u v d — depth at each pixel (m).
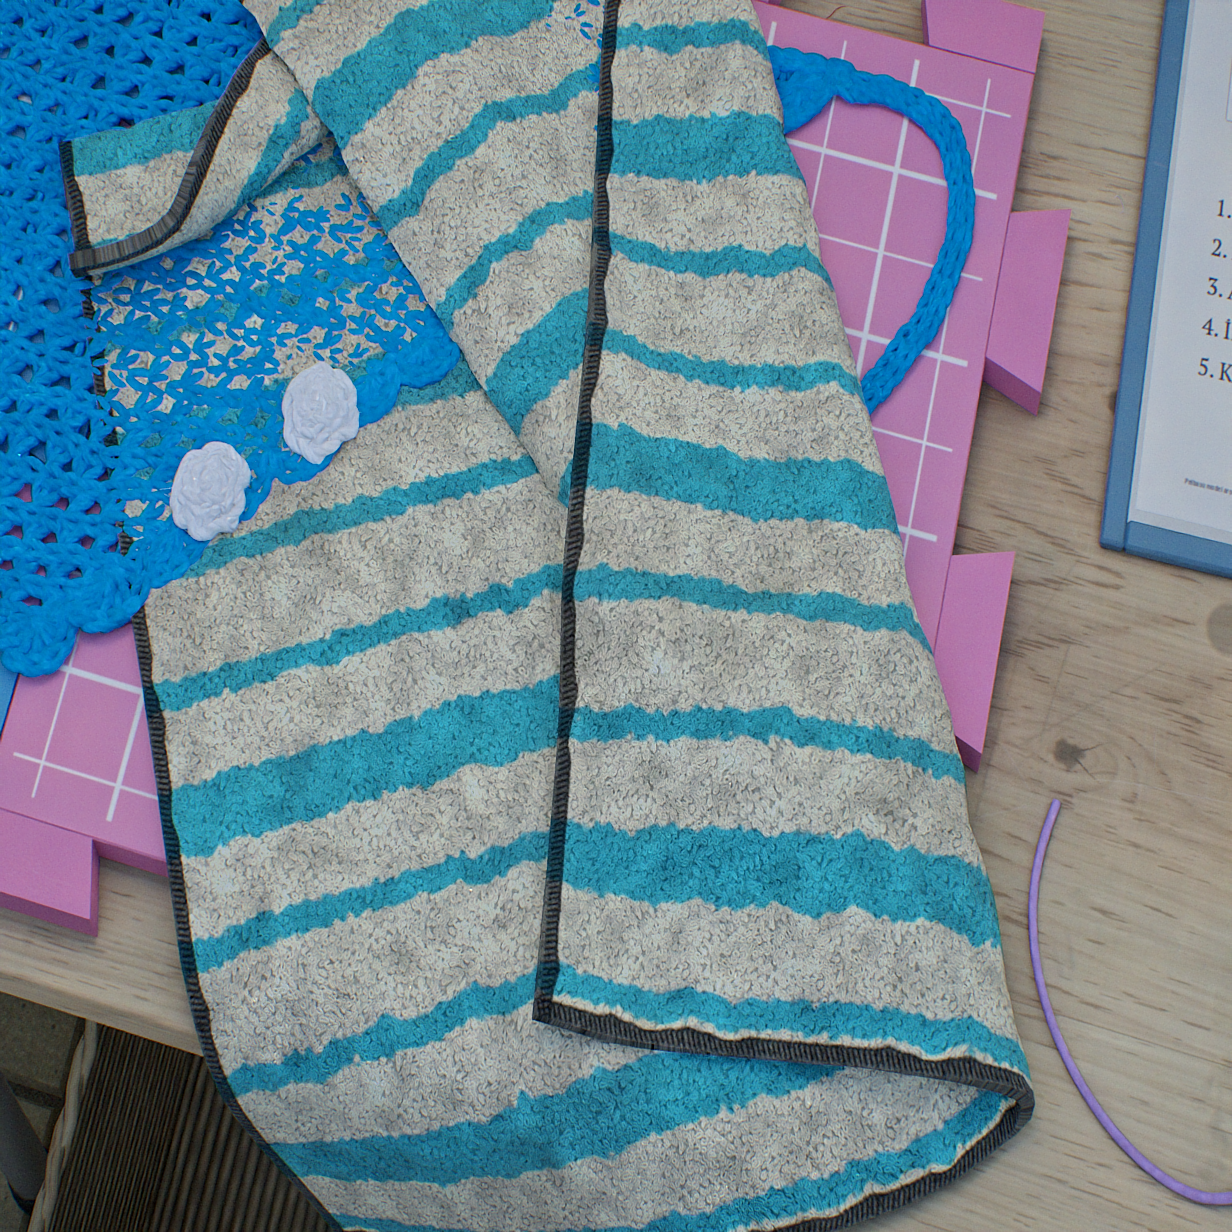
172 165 0.888
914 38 0.924
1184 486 0.863
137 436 0.860
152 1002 0.817
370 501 0.852
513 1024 0.797
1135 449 0.867
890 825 0.795
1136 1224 0.789
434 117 0.879
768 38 0.910
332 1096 0.807
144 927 0.825
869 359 0.870
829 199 0.890
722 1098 0.786
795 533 0.830
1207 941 0.817
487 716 0.828
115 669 0.840
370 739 0.826
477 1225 0.826
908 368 0.865
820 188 0.891
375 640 0.837
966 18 0.911
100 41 0.906
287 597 0.842
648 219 0.878
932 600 0.842
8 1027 1.608
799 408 0.847
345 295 0.877
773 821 0.794
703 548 0.825
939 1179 0.789
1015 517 0.864
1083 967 0.815
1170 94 0.909
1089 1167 0.795
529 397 0.850
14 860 0.820
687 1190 0.791
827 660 0.811
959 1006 0.785
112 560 0.847
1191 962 0.815
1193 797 0.832
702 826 0.800
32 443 0.860
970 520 0.864
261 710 0.830
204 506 0.844
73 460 0.858
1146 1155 0.796
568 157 0.887
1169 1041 0.807
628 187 0.882
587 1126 0.792
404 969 0.802
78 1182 1.444
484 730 0.826
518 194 0.871
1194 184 0.899
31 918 0.827
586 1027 0.787
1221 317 0.883
